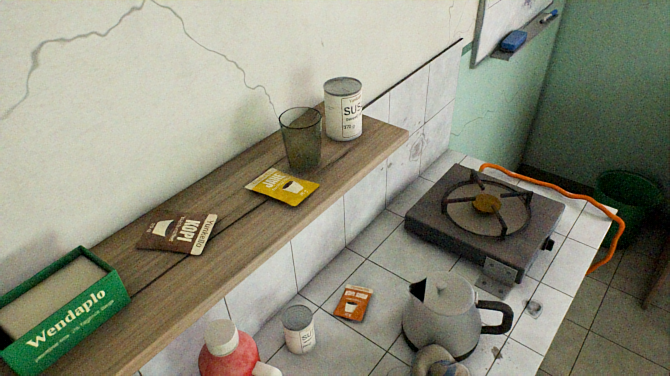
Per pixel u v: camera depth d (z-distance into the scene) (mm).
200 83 726
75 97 585
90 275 576
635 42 2101
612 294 2155
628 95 2230
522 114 2357
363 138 875
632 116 2267
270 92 856
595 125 2398
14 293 550
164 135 710
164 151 721
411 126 1362
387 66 1148
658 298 2131
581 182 2607
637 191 2348
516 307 1145
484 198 1303
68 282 568
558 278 1209
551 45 2289
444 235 1246
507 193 1281
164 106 691
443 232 1245
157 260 658
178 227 687
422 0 1161
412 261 1271
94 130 621
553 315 1125
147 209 737
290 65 871
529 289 1185
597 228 1341
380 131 892
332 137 875
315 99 970
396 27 1113
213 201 752
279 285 1117
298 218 713
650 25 2034
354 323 1127
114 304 583
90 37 573
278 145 868
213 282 624
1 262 592
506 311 992
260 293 1065
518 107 2247
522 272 1143
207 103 751
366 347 1077
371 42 1054
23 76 532
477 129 1885
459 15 1357
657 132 2236
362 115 939
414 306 1025
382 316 1139
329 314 1149
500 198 1334
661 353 1926
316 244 1184
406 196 1479
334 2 903
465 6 1366
